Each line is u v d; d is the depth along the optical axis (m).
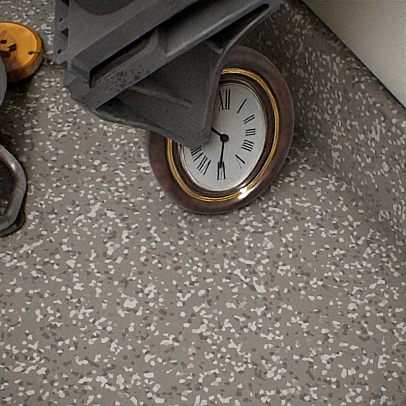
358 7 0.473
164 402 0.431
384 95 0.476
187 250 0.488
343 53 0.494
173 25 0.386
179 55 0.380
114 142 0.531
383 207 0.502
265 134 0.478
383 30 0.462
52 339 0.446
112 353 0.445
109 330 0.453
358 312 0.474
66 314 0.456
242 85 0.458
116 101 0.422
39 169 0.513
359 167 0.508
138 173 0.518
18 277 0.467
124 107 0.426
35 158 0.517
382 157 0.486
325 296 0.479
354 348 0.460
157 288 0.471
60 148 0.524
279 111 0.476
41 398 0.426
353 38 0.487
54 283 0.467
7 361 0.436
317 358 0.455
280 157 0.490
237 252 0.491
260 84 0.462
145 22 0.367
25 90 0.550
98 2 0.370
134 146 0.531
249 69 0.456
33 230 0.486
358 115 0.492
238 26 0.378
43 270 0.471
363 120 0.489
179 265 0.482
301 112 0.541
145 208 0.503
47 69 0.563
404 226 0.490
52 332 0.449
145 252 0.485
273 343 0.458
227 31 0.387
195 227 0.498
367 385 0.448
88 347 0.446
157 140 0.461
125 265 0.478
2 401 0.423
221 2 0.371
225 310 0.467
